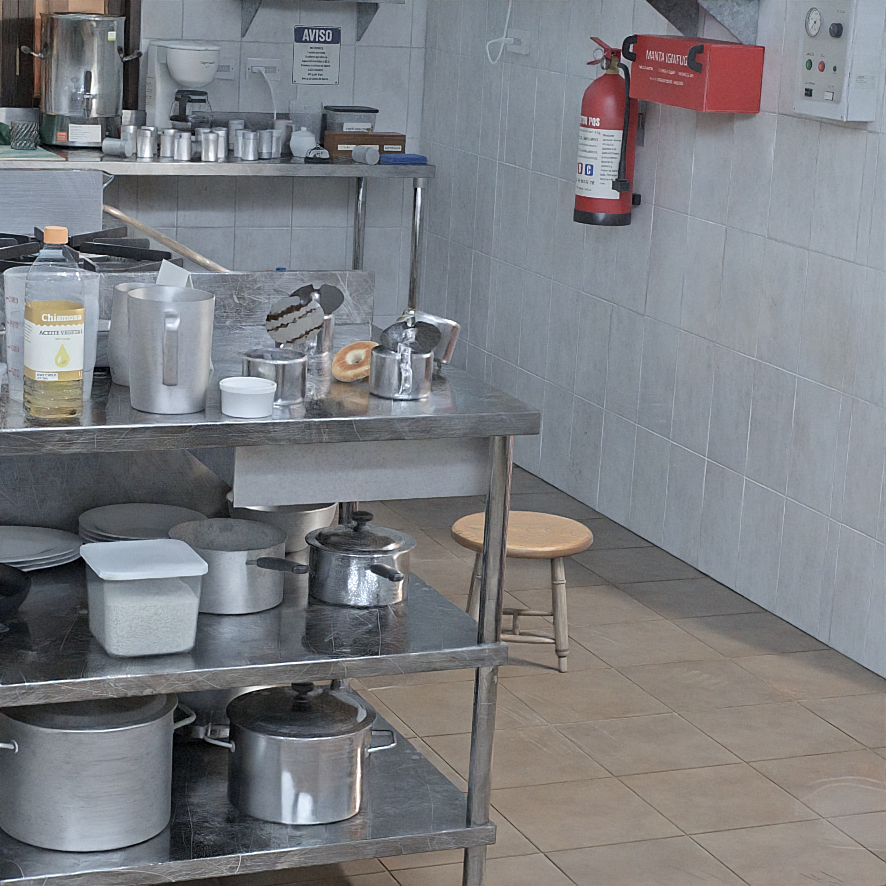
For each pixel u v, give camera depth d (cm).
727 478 568.9
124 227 492.1
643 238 606.4
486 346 708.3
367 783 362.9
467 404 344.3
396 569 369.4
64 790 337.6
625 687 490.3
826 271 522.1
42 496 394.6
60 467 394.7
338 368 355.9
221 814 357.9
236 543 376.8
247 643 346.6
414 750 390.7
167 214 724.7
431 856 395.1
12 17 699.3
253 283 398.5
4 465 390.6
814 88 508.2
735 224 560.4
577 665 503.3
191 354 324.4
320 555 369.0
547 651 512.1
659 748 454.5
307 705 359.7
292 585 378.1
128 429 318.0
